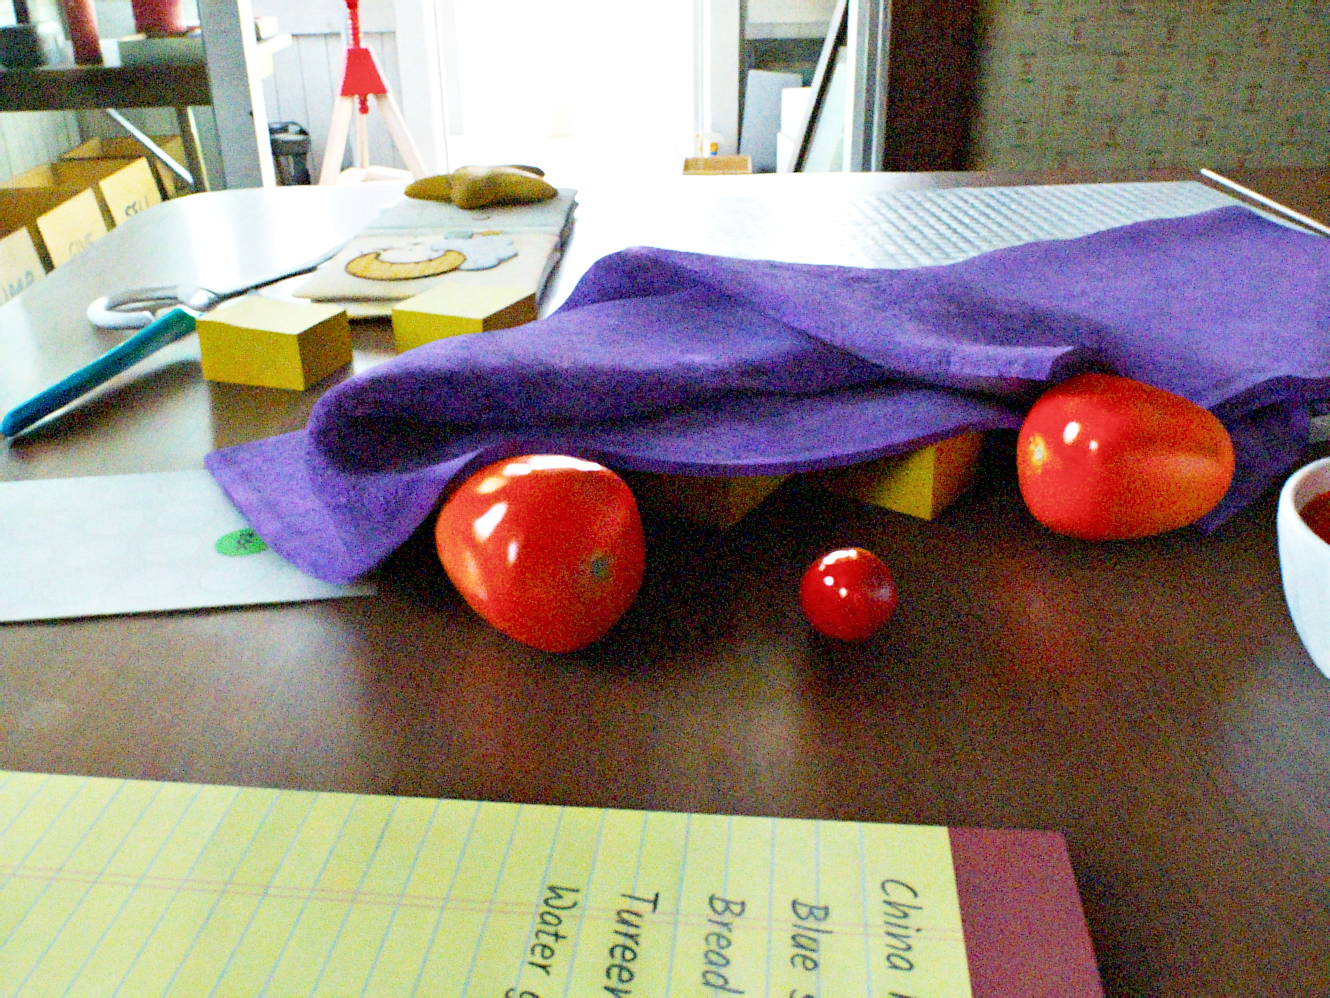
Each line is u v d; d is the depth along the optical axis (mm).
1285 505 324
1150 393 374
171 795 280
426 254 653
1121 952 243
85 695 327
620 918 244
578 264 698
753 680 330
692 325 476
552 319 498
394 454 383
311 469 357
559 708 320
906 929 241
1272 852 267
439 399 384
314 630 355
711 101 4156
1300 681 324
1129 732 306
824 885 252
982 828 266
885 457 412
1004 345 449
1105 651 339
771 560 388
